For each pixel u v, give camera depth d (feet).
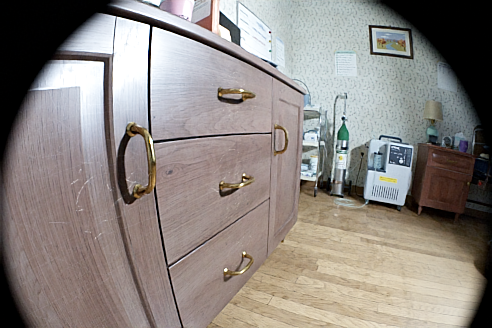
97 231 0.819
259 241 2.471
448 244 3.572
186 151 1.228
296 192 3.527
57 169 0.616
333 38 5.552
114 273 0.927
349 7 4.815
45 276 0.608
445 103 4.572
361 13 4.735
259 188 2.218
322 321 2.222
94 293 0.823
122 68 0.736
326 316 2.288
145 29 0.751
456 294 2.218
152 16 0.717
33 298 0.555
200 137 1.404
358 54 5.407
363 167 6.651
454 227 4.341
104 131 0.780
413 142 5.558
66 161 0.643
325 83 6.293
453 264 2.901
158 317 1.221
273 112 2.204
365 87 5.730
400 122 5.570
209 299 1.733
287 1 5.399
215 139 1.445
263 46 4.598
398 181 5.169
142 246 1.060
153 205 1.087
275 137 2.363
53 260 0.640
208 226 1.561
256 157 2.038
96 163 0.776
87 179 0.743
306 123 7.087
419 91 4.898
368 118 6.046
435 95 4.663
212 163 1.470
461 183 4.178
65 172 0.649
